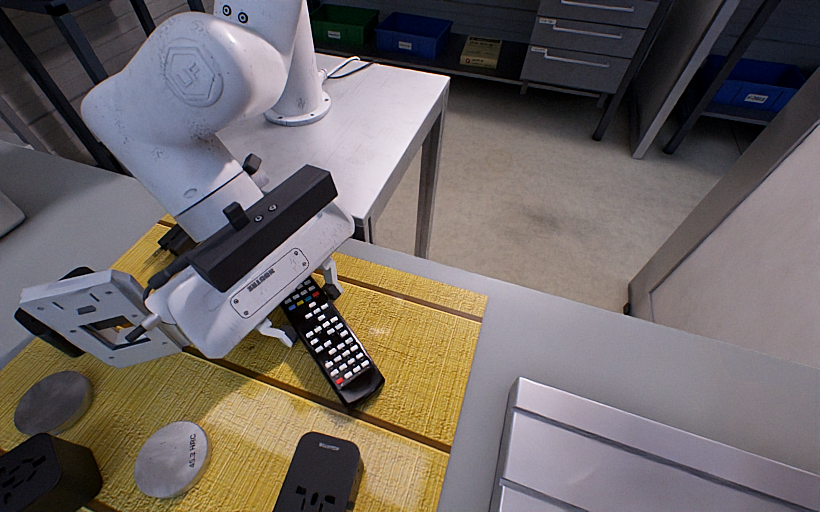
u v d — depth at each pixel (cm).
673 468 30.1
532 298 43.8
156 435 33.0
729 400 36.4
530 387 34.2
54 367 38.2
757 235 82.6
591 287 141.4
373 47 230.8
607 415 32.6
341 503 26.4
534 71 182.9
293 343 38.5
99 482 31.3
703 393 36.8
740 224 89.1
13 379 37.4
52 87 138.7
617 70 170.5
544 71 181.3
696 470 30.3
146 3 178.2
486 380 37.6
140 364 38.4
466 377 37.6
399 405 35.9
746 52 206.1
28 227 50.9
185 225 31.7
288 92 61.4
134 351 36.7
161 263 46.7
